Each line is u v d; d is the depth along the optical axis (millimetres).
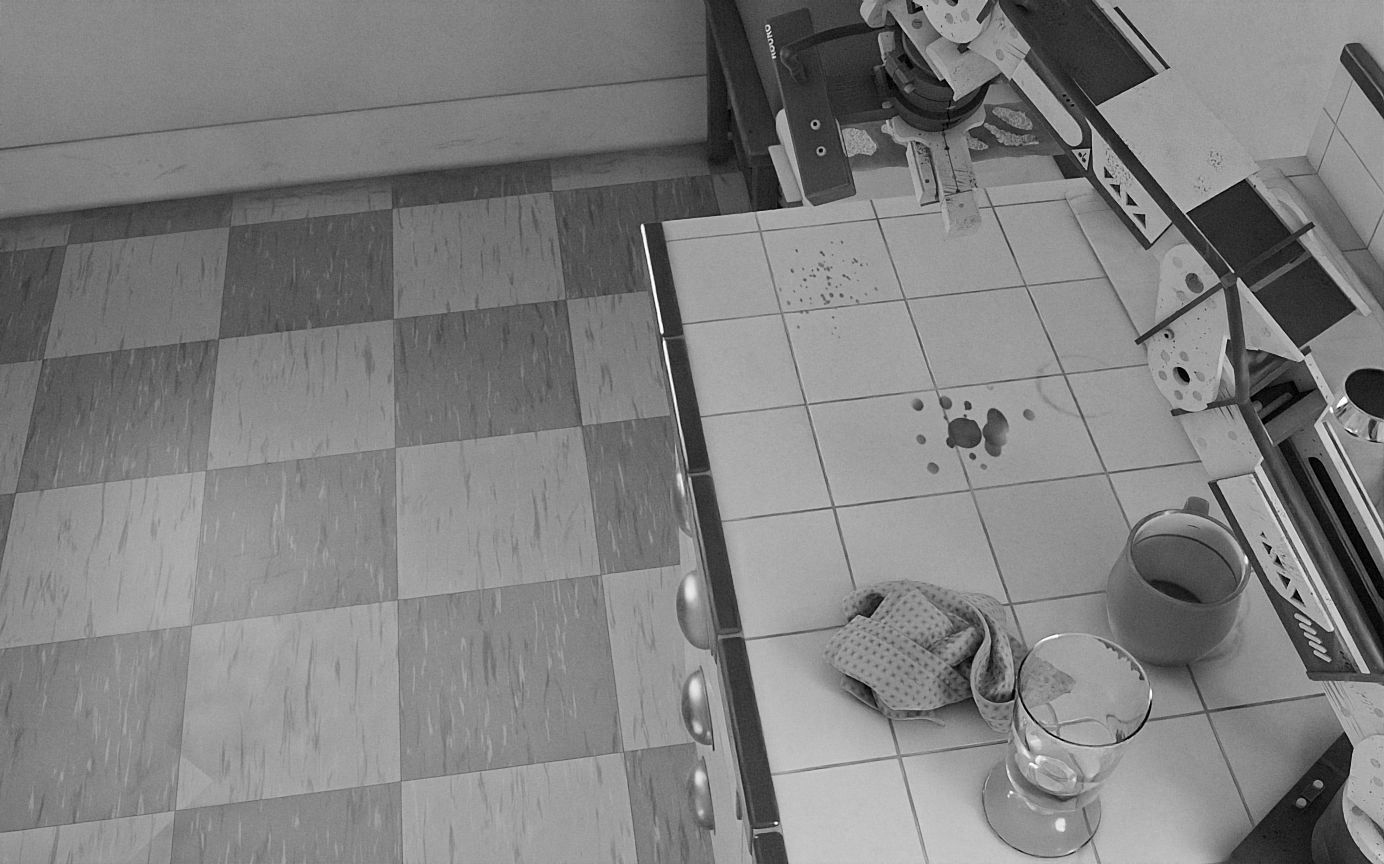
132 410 2421
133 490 2307
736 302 1251
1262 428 756
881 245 1295
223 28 2533
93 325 2556
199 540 2240
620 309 2555
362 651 2103
